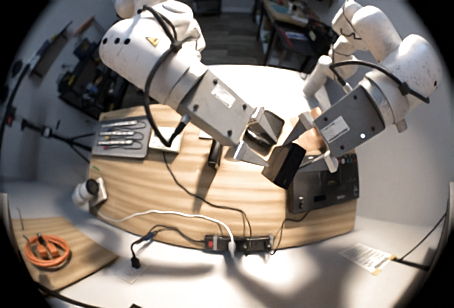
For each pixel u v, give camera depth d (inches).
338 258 10.93
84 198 14.38
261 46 69.65
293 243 17.36
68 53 19.29
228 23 76.96
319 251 14.56
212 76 6.18
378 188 19.16
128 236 16.75
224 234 17.97
